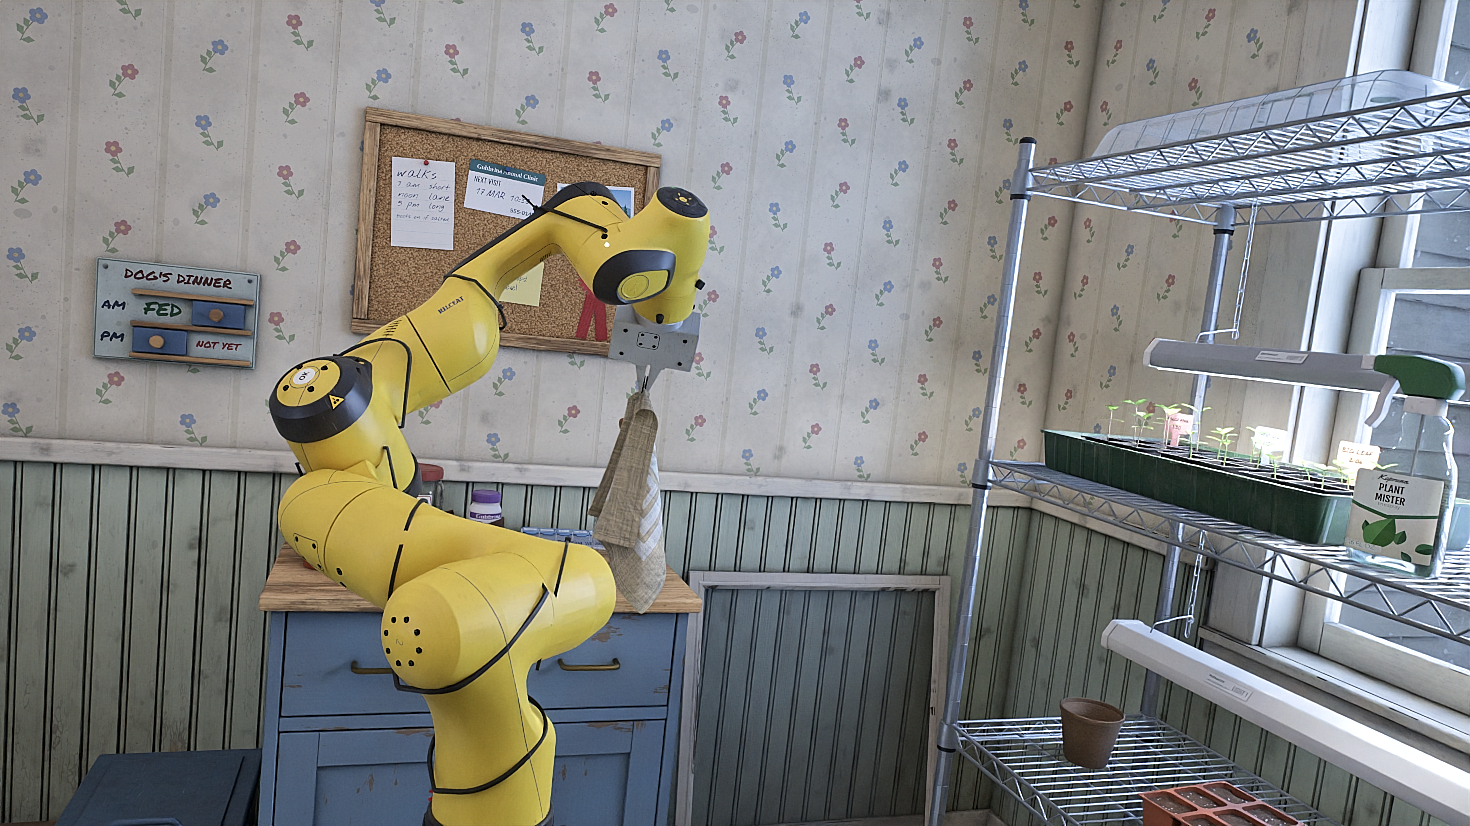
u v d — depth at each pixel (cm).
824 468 217.1
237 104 171.6
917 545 226.3
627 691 164.0
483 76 183.9
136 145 167.5
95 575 173.4
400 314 183.8
